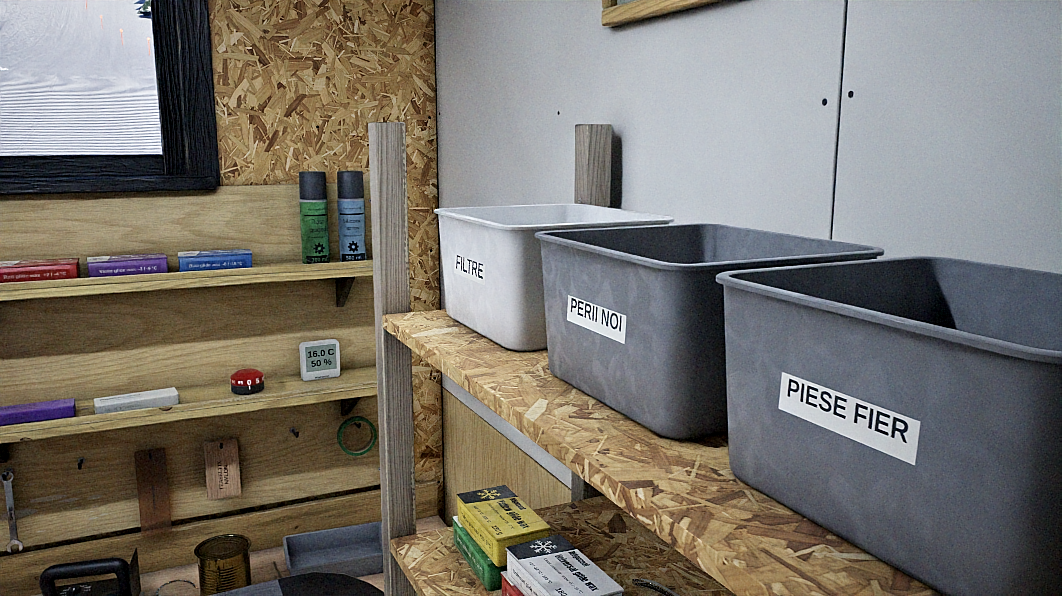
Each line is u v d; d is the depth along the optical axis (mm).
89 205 1660
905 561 439
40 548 1745
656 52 1124
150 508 1806
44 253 1640
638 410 670
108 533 1797
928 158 752
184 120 1720
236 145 1776
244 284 1812
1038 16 652
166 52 1757
